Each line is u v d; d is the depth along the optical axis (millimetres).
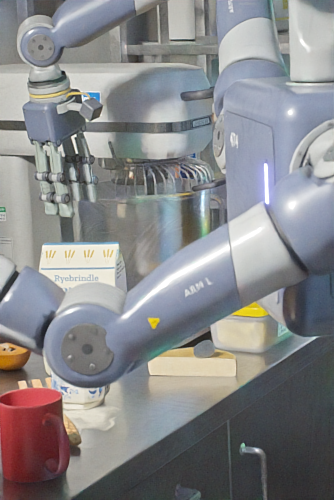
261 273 1370
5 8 2775
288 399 2252
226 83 1815
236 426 2073
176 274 1380
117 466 1737
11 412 1678
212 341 2318
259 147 1534
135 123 2236
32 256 2413
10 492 1661
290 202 1357
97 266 2120
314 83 1559
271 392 2187
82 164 2089
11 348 2191
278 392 2213
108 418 1929
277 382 2183
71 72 2292
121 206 2242
